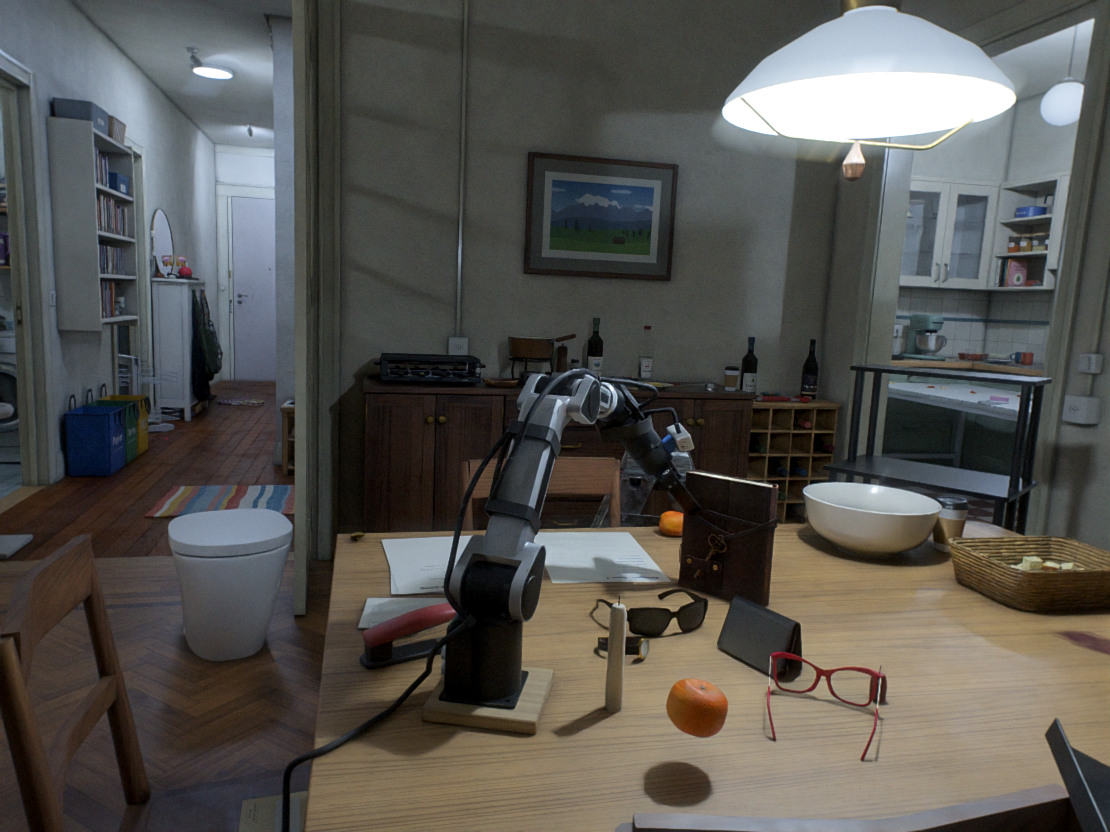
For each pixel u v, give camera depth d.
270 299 10.513
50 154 4.848
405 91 3.519
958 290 6.714
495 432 3.345
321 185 3.482
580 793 0.795
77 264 4.962
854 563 1.565
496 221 3.688
